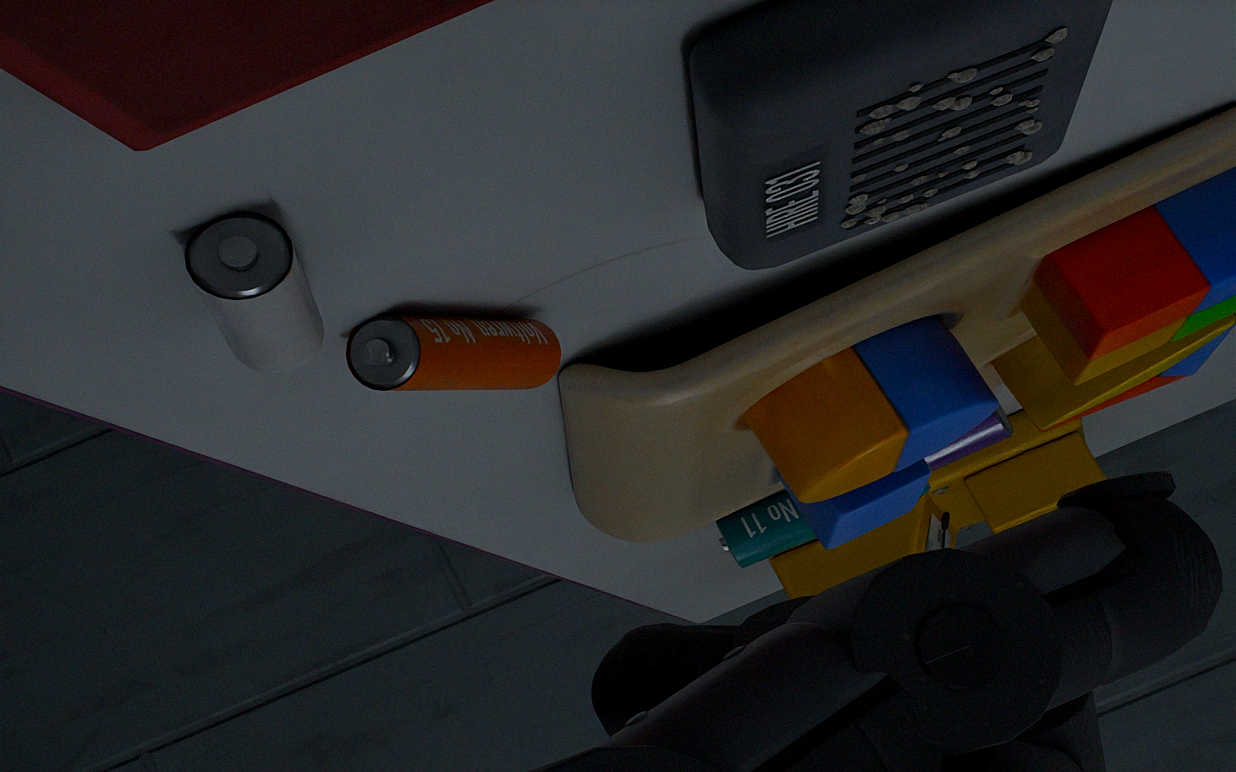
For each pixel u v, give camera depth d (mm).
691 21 396
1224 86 567
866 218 474
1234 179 599
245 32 322
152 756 1755
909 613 224
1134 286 590
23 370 428
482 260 471
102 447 1800
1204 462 1704
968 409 587
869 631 222
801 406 586
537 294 508
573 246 486
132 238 390
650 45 398
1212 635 1682
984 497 884
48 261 385
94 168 358
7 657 1780
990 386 733
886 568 225
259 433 525
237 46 325
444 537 714
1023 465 884
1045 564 231
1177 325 620
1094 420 984
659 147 449
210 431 509
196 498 1785
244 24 319
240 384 486
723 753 215
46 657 1777
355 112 376
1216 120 580
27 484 1802
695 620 1083
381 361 475
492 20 363
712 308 575
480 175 425
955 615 224
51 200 363
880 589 223
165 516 1785
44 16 295
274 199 398
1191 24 508
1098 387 679
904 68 398
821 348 578
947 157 456
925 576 225
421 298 479
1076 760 246
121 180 366
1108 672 235
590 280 513
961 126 440
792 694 219
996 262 580
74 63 311
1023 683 225
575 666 1730
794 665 221
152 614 1773
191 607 1771
